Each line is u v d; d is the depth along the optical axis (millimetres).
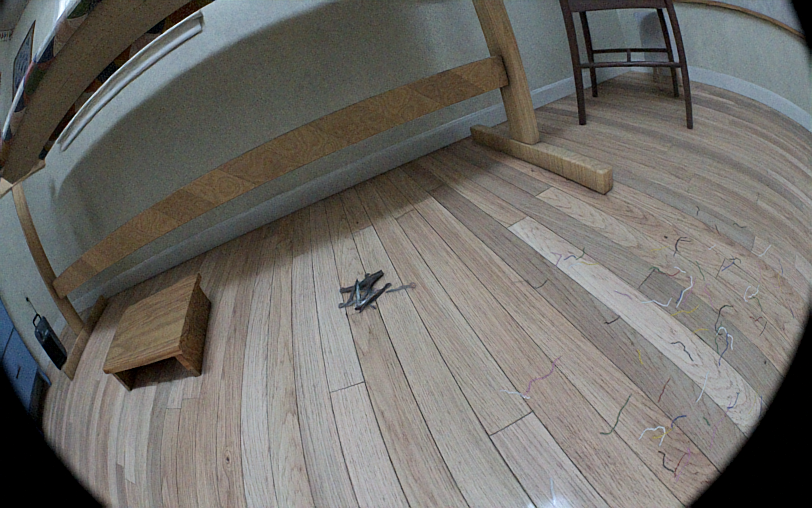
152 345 410
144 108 834
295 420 333
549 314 382
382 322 492
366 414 329
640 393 191
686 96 571
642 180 539
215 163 982
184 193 611
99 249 551
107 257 566
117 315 738
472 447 242
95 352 503
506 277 488
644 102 905
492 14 678
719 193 349
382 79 1065
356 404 349
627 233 439
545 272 460
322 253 766
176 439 266
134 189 894
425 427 289
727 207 306
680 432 89
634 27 1191
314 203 1103
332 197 1095
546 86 1243
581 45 1246
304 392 384
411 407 324
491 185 791
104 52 430
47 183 663
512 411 269
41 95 269
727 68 611
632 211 478
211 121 938
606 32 1271
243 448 277
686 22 779
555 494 132
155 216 598
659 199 460
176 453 231
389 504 186
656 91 960
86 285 867
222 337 548
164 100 857
